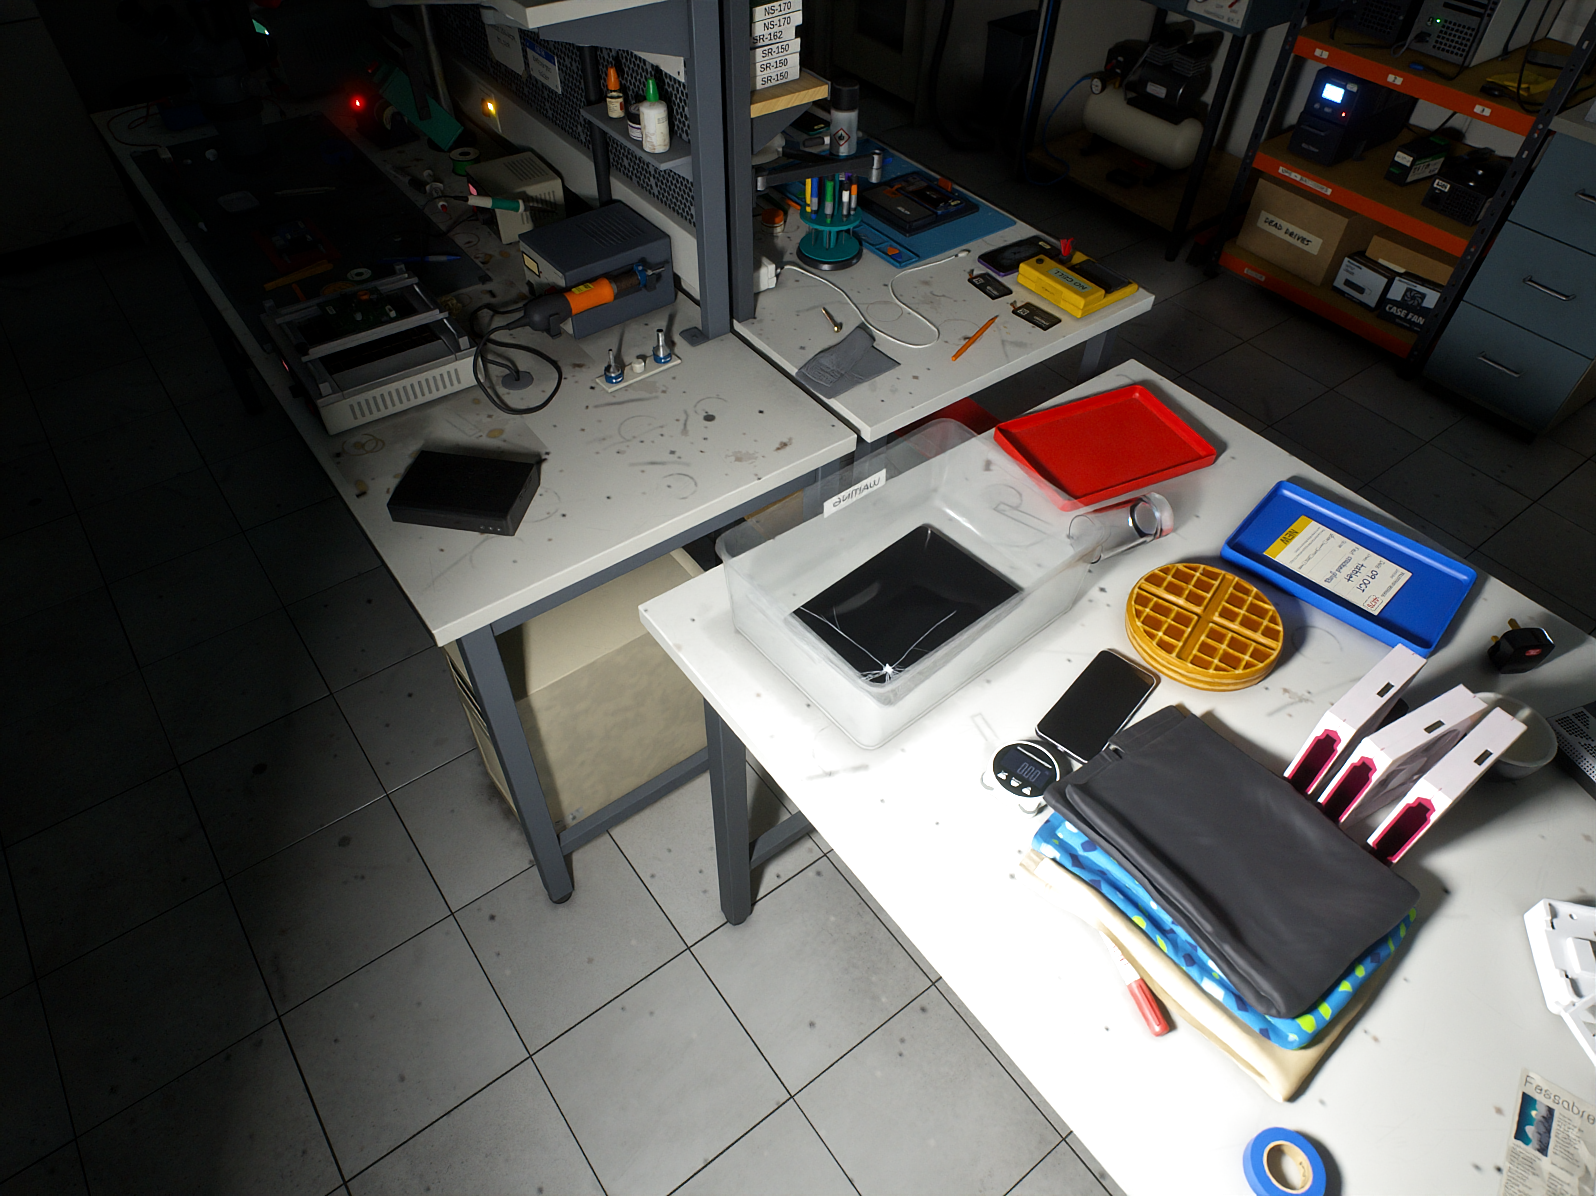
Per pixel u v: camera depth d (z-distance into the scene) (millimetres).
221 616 2220
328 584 2293
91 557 2331
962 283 1761
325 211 1872
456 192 1942
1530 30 2724
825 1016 1664
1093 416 1471
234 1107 1548
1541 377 2627
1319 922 895
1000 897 958
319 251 1756
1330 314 3056
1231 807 998
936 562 1245
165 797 1910
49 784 1922
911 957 1738
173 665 2124
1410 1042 876
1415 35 2699
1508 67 2659
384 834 1869
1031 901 956
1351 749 1021
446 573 1254
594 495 1360
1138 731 1074
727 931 1759
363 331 1430
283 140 2072
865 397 1527
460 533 1303
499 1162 1506
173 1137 1517
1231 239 3307
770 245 1834
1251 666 1111
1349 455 2710
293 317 1473
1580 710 1087
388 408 1444
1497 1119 835
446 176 1986
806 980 1704
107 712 2039
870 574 1228
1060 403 1496
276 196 1907
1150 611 1161
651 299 1642
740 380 1548
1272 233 3164
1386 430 2790
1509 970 922
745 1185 1494
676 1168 1506
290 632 2194
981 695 1121
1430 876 984
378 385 1413
